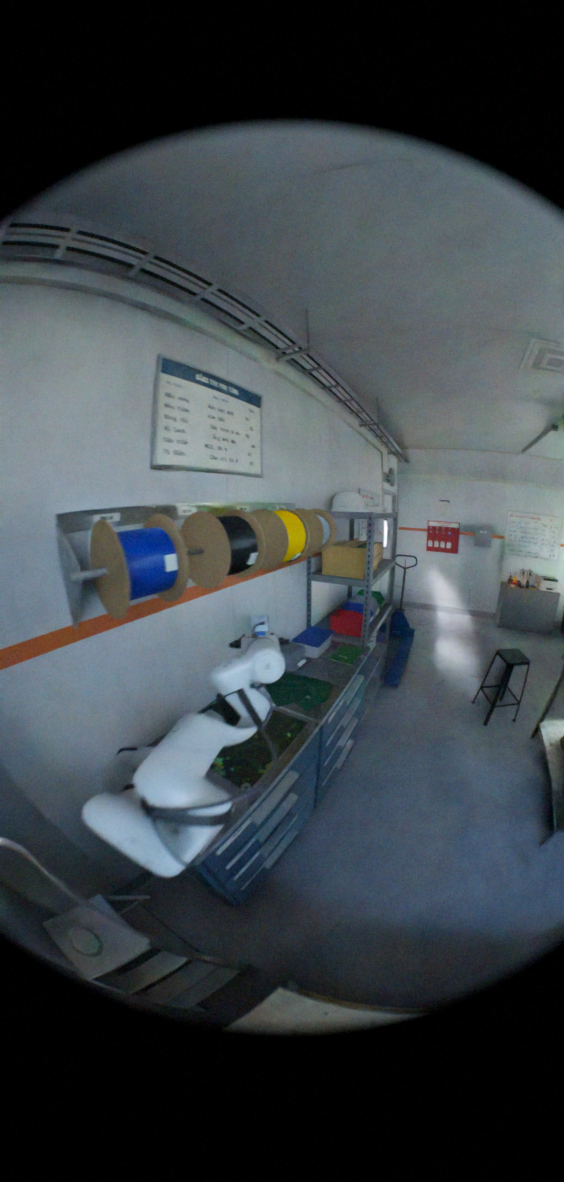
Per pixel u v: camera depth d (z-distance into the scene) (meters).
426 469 4.295
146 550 0.601
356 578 1.748
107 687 0.752
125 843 0.214
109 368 0.589
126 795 0.332
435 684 2.628
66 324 0.399
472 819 1.053
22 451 0.447
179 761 0.307
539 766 1.226
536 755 1.342
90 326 0.468
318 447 1.841
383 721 2.190
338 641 1.803
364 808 1.352
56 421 0.507
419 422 2.926
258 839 0.694
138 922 0.443
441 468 4.148
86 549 0.673
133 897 0.473
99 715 0.718
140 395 0.716
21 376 0.363
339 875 0.893
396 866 0.888
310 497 1.815
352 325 1.188
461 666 2.890
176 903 0.645
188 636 1.060
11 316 0.229
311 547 1.370
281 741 0.961
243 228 0.444
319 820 1.295
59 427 0.521
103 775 0.392
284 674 1.435
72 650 0.648
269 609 1.546
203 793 0.287
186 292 0.641
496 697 1.828
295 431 1.560
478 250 0.343
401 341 1.286
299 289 0.880
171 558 0.650
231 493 1.179
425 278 0.654
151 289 0.570
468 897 0.522
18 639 0.498
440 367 1.517
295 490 1.640
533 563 3.572
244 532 0.884
